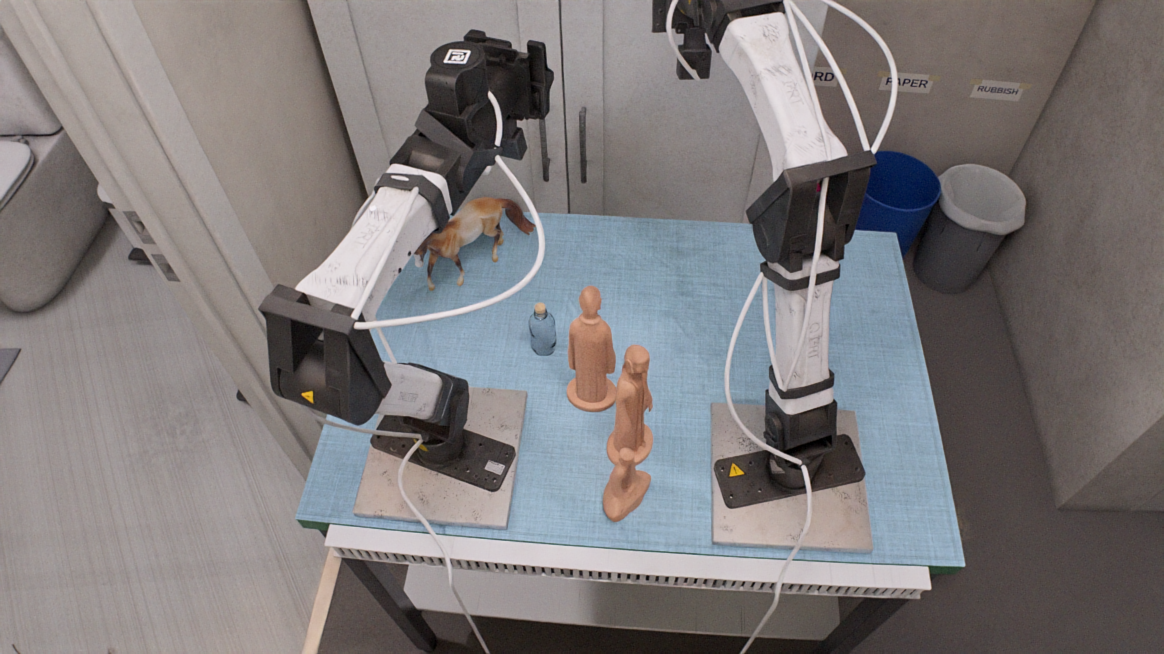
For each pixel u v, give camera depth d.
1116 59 1.623
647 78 1.326
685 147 1.444
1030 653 1.591
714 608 1.461
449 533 0.982
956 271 2.139
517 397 1.092
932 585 1.698
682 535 0.976
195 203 1.008
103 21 0.779
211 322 1.209
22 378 2.085
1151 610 1.632
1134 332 1.537
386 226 0.709
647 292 1.226
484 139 0.811
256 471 1.904
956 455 1.902
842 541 0.951
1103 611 1.638
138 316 2.222
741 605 1.463
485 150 0.781
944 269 2.155
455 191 0.780
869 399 1.096
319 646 1.637
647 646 1.634
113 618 1.665
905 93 1.988
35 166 2.050
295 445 1.552
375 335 1.181
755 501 0.978
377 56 1.333
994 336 2.131
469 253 1.283
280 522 1.819
